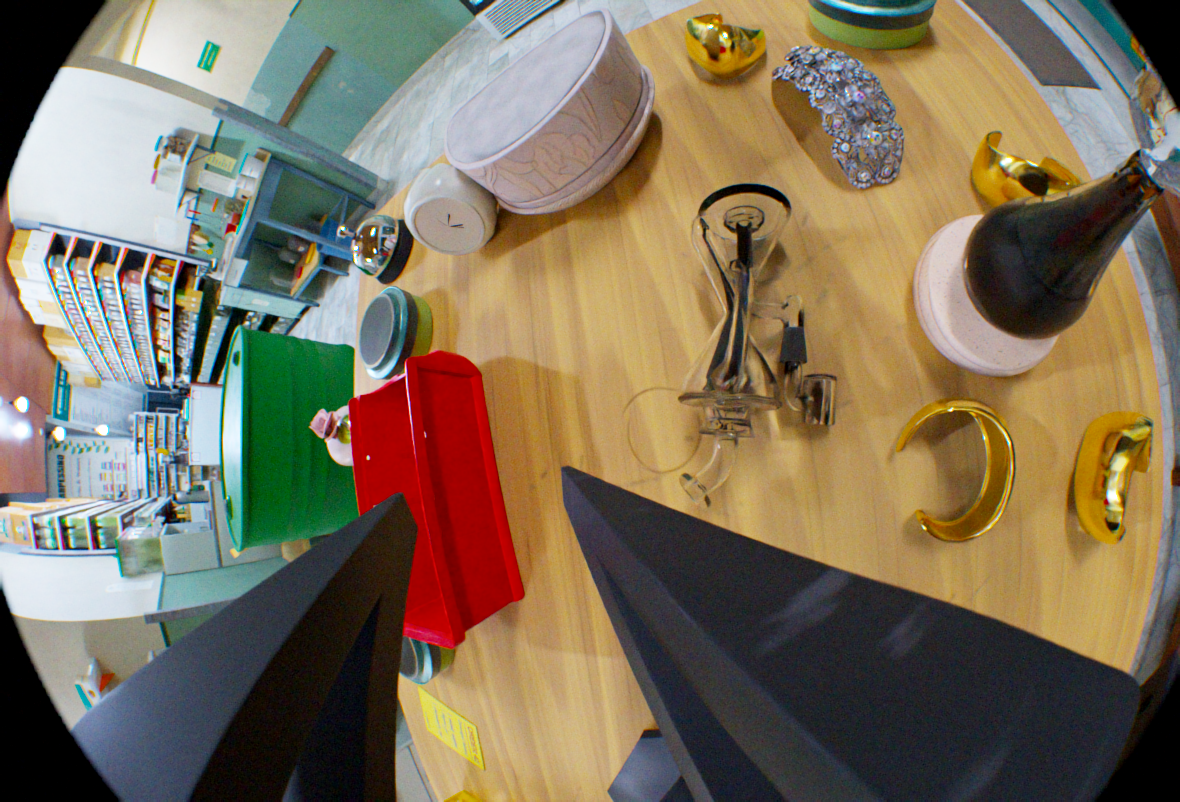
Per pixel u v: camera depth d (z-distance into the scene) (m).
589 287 0.235
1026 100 0.094
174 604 0.744
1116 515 0.059
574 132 0.169
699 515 0.189
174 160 0.945
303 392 0.629
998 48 0.095
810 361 0.167
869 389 0.152
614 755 0.197
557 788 0.217
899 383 0.145
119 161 0.710
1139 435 0.054
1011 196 0.101
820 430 0.162
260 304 2.314
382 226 0.326
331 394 0.689
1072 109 0.365
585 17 0.153
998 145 0.112
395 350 0.291
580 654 0.217
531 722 0.234
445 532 0.204
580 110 0.159
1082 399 0.092
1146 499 0.057
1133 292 0.068
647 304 0.213
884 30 0.126
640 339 0.214
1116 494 0.061
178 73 0.965
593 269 0.234
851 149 0.157
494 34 1.577
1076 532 0.087
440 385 0.238
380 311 0.300
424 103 2.042
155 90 0.566
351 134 2.475
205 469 4.675
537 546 0.240
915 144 0.139
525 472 0.250
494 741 0.254
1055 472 0.099
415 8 1.554
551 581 0.233
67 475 1.856
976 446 0.124
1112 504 0.062
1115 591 0.061
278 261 2.252
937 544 0.128
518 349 0.261
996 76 0.103
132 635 0.474
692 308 0.199
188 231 1.598
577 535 0.060
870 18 0.122
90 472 2.374
